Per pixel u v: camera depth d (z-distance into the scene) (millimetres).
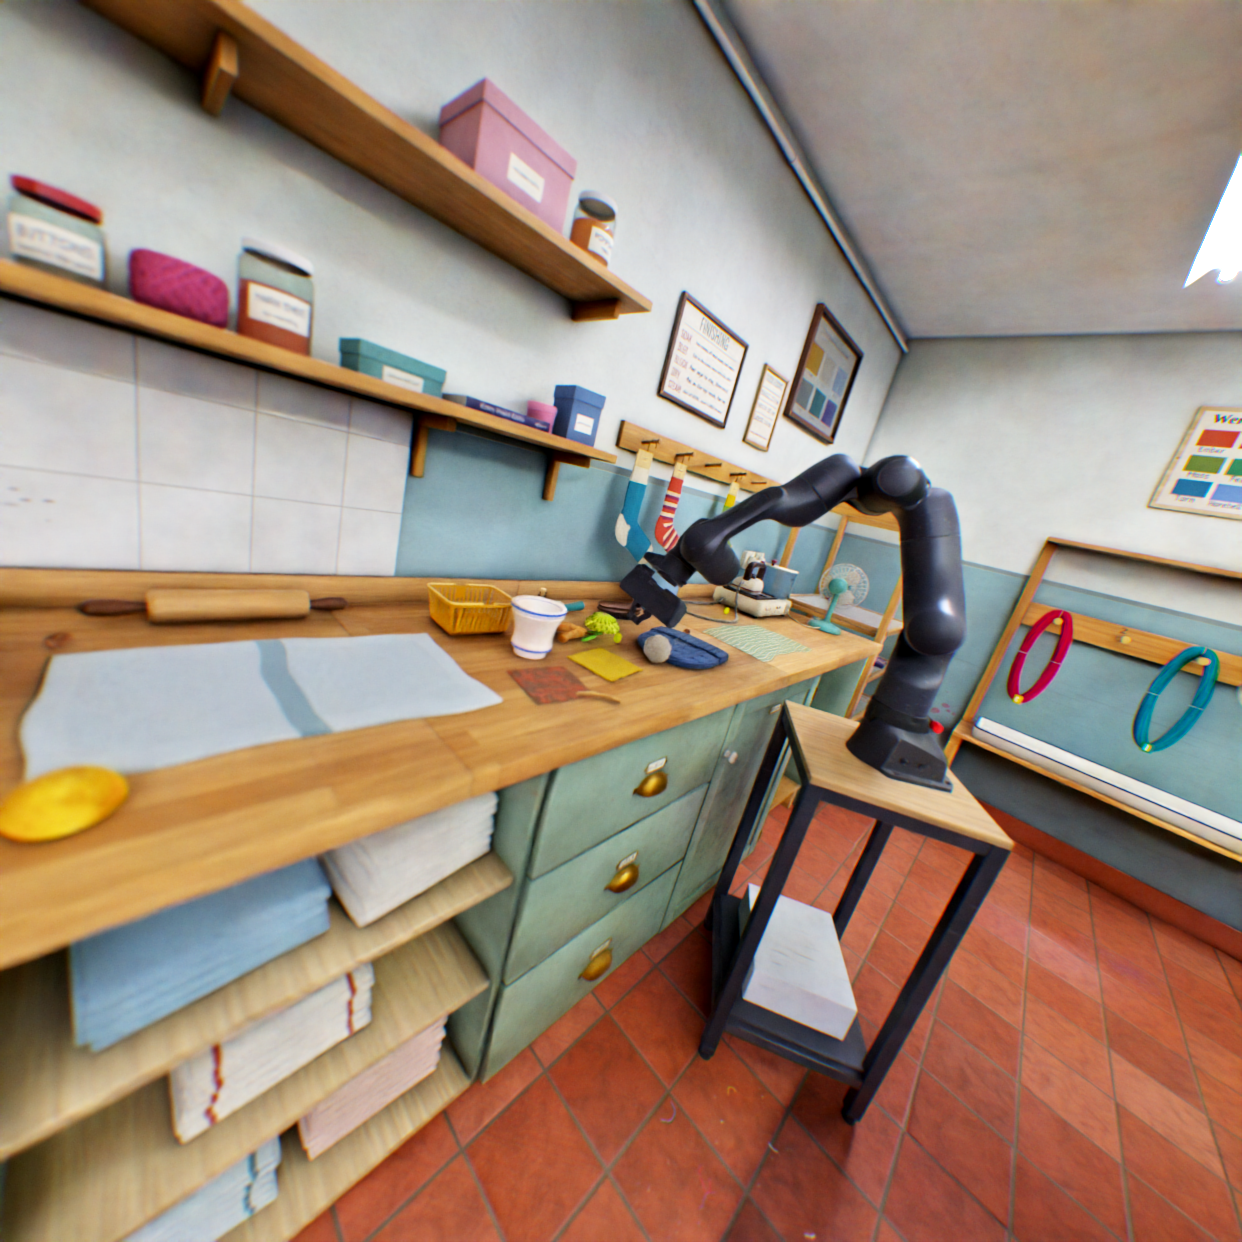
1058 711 2357
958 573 968
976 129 1354
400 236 895
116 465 736
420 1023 769
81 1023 455
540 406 1116
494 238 945
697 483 1823
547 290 1134
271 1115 630
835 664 1608
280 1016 635
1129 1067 1405
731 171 1402
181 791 464
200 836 423
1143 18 1008
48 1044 474
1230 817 1999
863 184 1666
